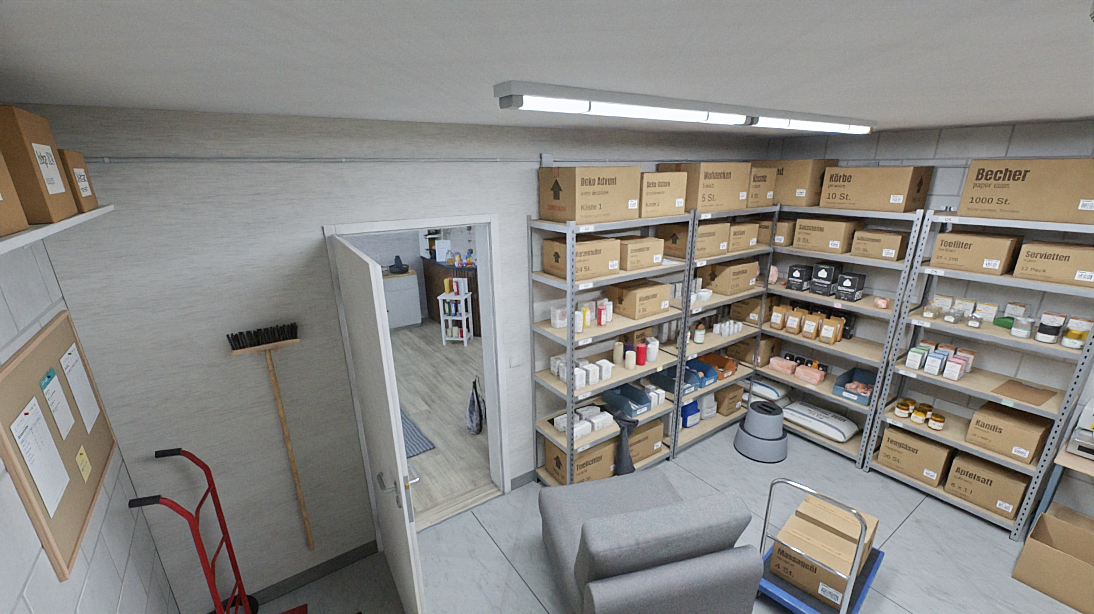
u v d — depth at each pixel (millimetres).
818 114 2212
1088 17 768
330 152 2190
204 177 1943
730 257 3529
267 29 792
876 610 2495
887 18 763
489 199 2732
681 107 1673
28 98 1513
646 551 1932
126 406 1989
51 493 1316
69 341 1706
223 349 2143
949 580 2670
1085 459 2703
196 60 1011
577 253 2719
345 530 2742
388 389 1697
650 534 1944
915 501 3297
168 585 2249
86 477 1571
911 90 1517
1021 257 2715
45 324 1577
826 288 3694
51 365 1512
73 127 1690
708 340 3841
